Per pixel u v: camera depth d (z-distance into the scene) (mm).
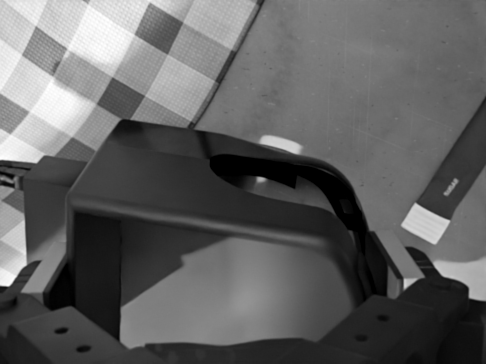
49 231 205
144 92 214
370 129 209
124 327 183
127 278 176
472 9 191
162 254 172
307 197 222
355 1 195
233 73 209
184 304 177
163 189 176
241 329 178
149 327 182
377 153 212
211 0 200
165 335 183
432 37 196
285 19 200
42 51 214
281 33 202
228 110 214
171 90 213
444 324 141
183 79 211
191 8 202
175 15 203
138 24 206
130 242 171
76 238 173
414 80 201
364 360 111
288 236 166
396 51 199
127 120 210
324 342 122
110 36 209
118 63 212
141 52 210
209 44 205
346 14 197
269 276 170
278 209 173
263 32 203
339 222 175
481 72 198
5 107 224
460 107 203
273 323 176
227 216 168
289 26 201
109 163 185
